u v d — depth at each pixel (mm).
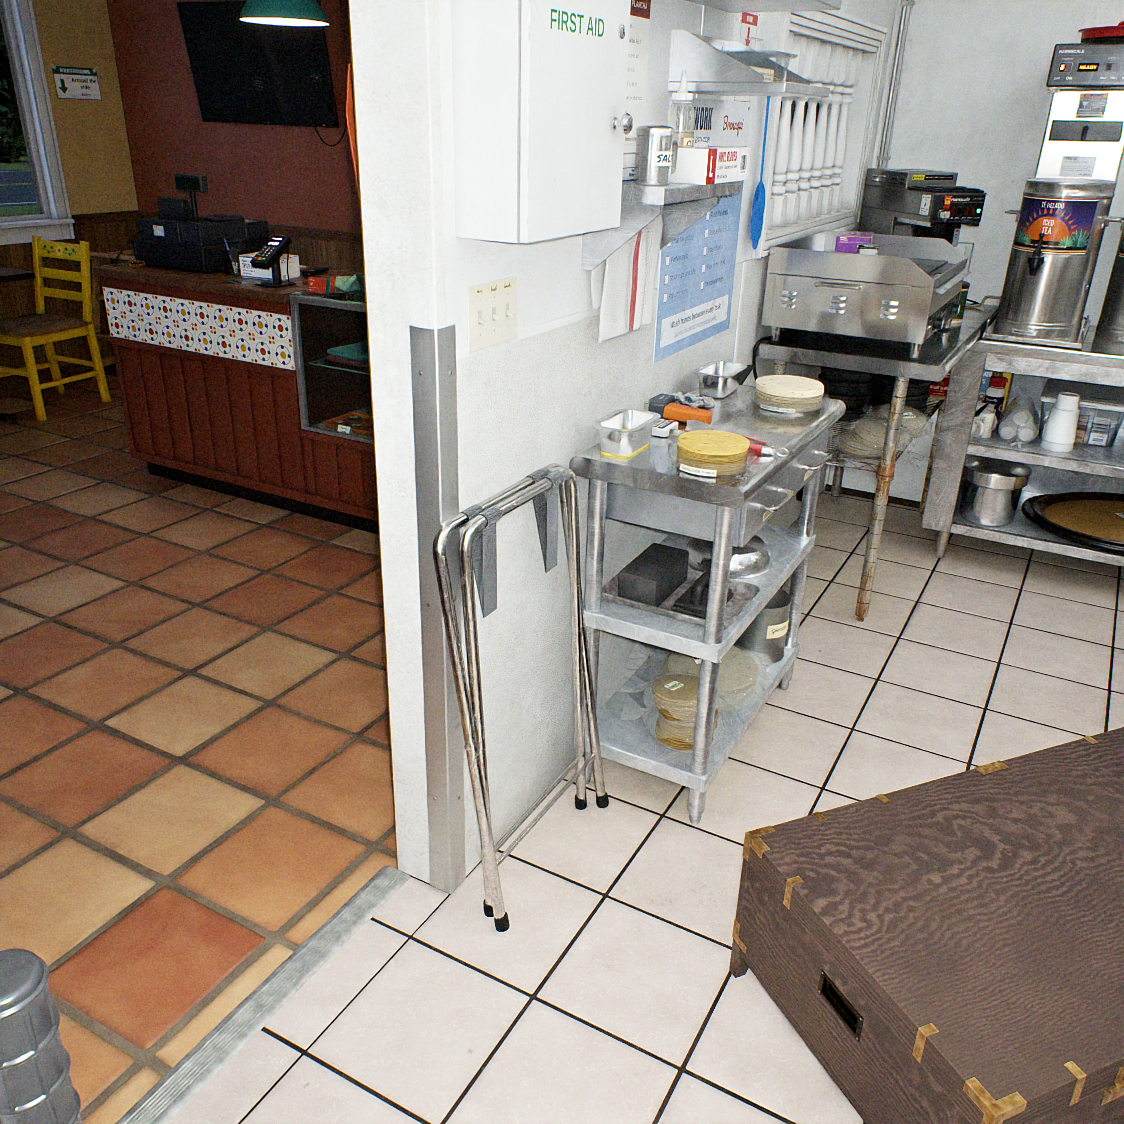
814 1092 1722
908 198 3573
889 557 3845
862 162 3779
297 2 3323
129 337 4142
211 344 3919
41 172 5528
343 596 3416
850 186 3819
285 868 2189
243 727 2680
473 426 1789
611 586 2368
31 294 5577
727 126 2526
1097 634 3305
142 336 4100
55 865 2184
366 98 1536
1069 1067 1387
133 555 3680
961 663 3102
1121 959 1571
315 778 2484
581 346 2093
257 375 3865
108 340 6065
